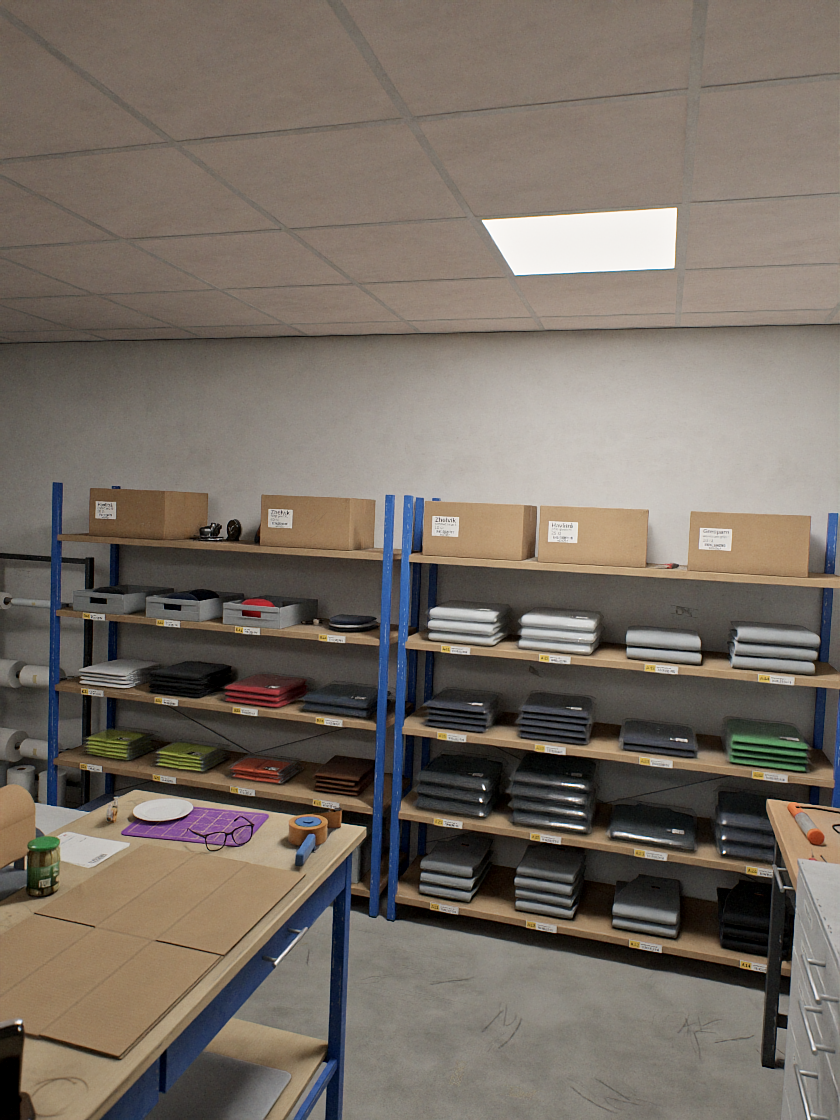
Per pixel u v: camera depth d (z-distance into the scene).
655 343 3.621
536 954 3.339
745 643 3.171
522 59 1.515
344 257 2.766
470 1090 2.538
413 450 3.965
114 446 4.458
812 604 3.477
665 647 3.242
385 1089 2.527
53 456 4.577
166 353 4.342
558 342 3.744
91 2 1.395
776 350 3.480
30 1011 1.436
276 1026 2.809
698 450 3.587
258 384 4.192
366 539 3.854
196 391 4.298
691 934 3.322
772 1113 2.494
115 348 4.433
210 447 4.287
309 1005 2.935
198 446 4.308
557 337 3.745
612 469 3.696
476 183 2.096
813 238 2.394
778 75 1.533
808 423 3.455
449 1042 2.763
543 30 1.422
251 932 1.745
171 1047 1.473
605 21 1.388
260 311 3.586
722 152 1.862
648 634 3.287
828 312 3.212
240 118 1.794
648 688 3.687
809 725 3.499
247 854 2.131
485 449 3.862
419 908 3.683
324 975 3.127
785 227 2.315
